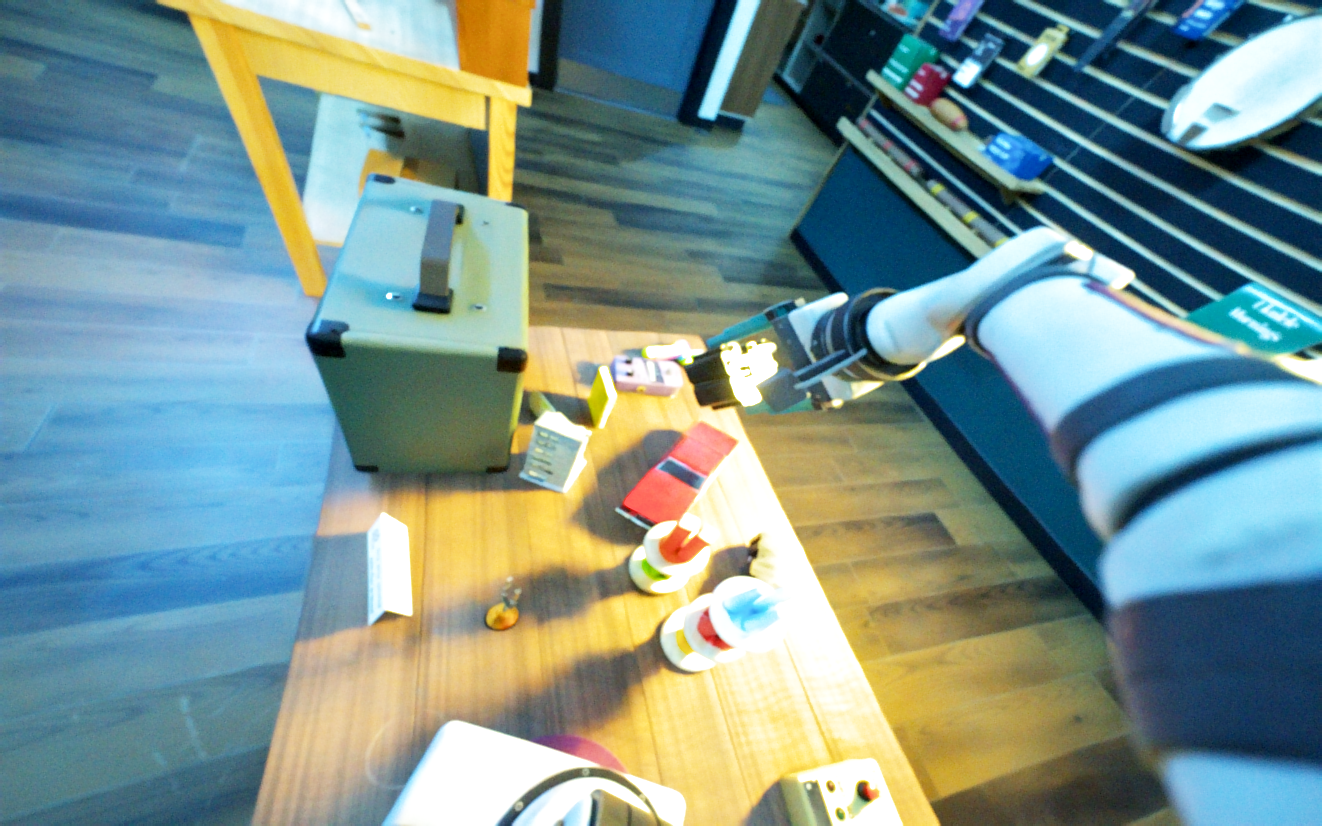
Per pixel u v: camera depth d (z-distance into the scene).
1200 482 0.092
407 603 0.558
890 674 1.461
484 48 1.257
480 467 0.658
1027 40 2.019
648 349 0.932
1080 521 1.853
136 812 0.936
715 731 0.570
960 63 2.233
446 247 0.499
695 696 0.586
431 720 0.507
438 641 0.550
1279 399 0.095
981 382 2.144
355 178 1.944
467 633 0.562
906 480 2.029
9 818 0.908
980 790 1.338
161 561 1.161
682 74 3.847
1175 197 1.619
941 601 1.681
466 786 0.347
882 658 1.485
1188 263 1.589
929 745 1.368
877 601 1.607
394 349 0.449
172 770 0.972
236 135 2.251
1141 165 1.690
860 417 2.222
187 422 1.374
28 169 1.802
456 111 1.395
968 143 2.090
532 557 0.636
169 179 1.959
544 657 0.567
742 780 0.549
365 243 0.523
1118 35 1.734
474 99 1.380
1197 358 0.113
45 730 0.971
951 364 2.262
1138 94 1.721
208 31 1.180
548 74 3.583
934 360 2.337
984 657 1.591
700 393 0.466
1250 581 0.079
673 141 3.784
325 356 0.446
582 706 0.548
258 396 1.475
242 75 1.247
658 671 0.591
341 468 0.645
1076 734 1.518
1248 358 0.110
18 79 2.076
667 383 0.869
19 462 1.224
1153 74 1.682
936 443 2.251
